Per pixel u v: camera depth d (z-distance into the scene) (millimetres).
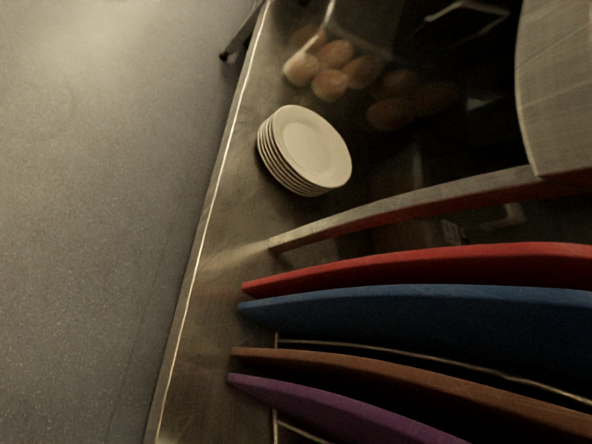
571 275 317
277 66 901
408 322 375
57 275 694
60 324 659
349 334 452
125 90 985
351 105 951
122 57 1035
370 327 415
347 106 943
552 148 394
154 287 768
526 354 353
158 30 1157
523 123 420
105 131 895
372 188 815
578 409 395
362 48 1083
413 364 450
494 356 372
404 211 450
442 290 323
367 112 943
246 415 488
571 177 383
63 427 598
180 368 477
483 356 379
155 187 885
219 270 570
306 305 430
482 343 361
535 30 483
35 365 616
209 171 985
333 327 453
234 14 1382
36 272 681
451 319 345
